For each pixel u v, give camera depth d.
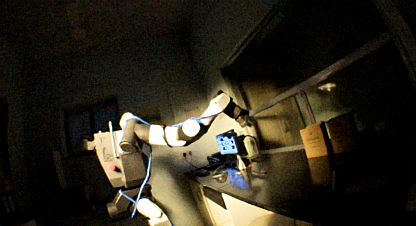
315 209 0.285
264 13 0.934
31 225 0.400
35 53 1.104
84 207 0.937
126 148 0.596
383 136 0.309
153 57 2.060
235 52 1.411
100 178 1.384
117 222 1.284
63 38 1.289
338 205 0.243
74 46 1.543
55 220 0.671
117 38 1.881
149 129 0.647
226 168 1.302
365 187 0.187
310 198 0.348
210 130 2.045
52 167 1.037
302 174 0.548
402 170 0.147
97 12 1.284
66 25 1.151
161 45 2.163
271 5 0.856
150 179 1.603
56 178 1.124
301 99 0.902
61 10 0.916
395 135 0.297
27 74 1.153
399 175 0.146
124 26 1.731
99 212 0.913
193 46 2.144
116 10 1.413
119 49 1.904
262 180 0.690
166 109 1.919
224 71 1.669
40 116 1.210
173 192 1.647
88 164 1.372
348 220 0.174
